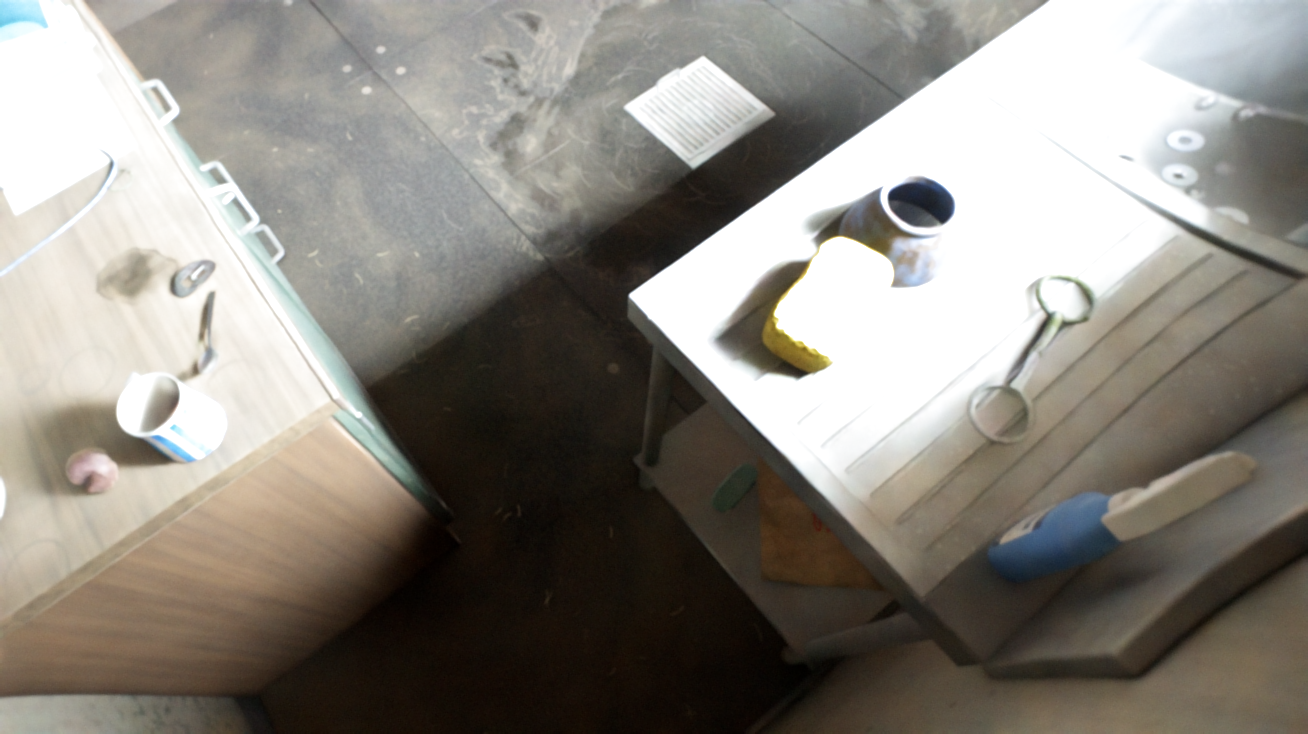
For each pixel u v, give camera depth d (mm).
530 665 1564
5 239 1037
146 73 2487
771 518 1436
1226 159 1220
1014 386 809
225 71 2453
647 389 1820
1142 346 837
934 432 813
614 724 1503
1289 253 862
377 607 1643
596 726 1504
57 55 1119
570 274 1989
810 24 2325
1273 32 1208
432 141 2238
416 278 2024
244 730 1447
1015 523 733
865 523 767
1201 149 1233
